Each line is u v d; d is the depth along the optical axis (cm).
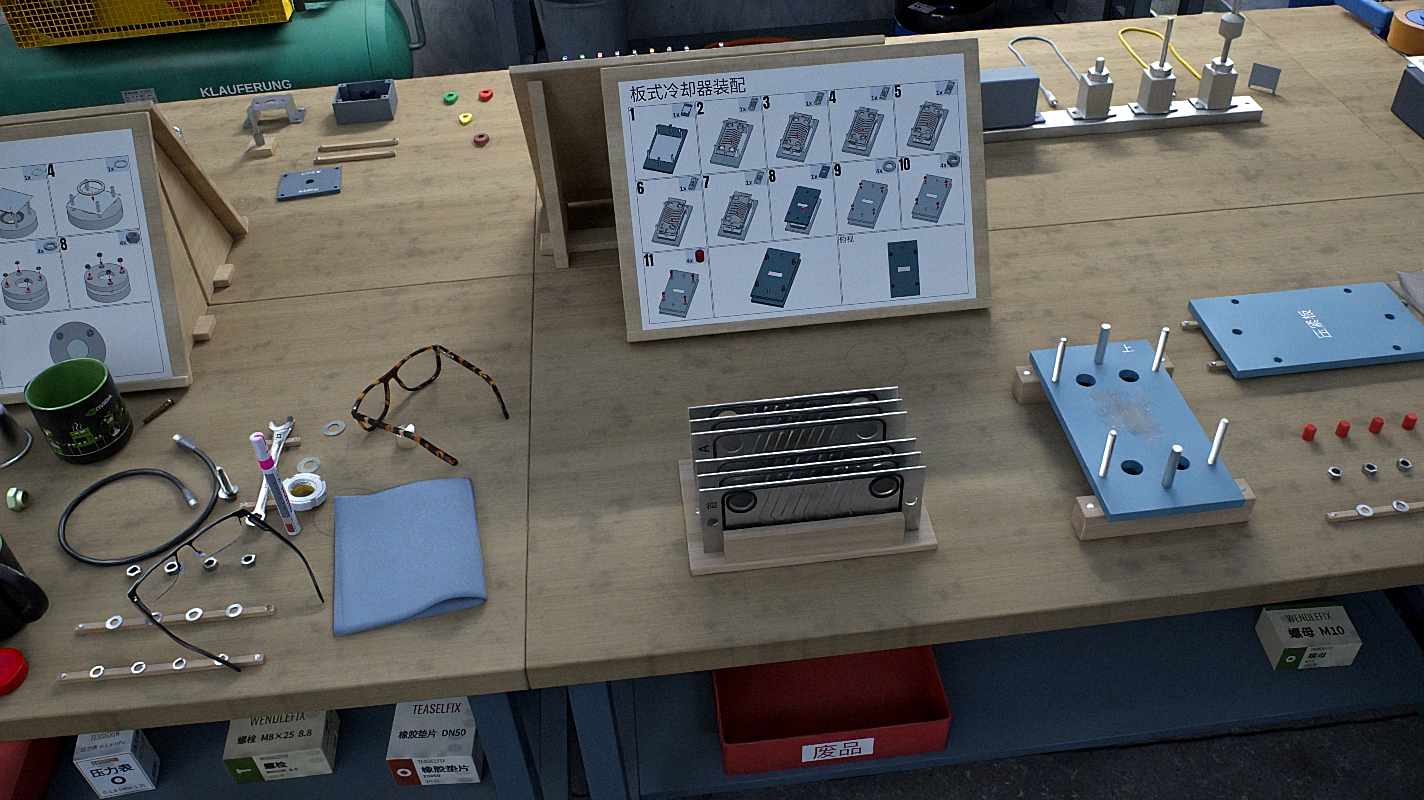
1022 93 175.8
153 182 137.7
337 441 134.4
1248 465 125.0
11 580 109.8
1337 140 176.8
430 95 201.0
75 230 138.0
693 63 139.5
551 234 155.4
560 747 168.6
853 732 159.6
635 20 364.2
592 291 154.6
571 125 152.2
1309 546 116.0
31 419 139.7
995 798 183.1
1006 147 178.8
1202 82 181.5
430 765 161.5
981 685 173.5
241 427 137.0
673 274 143.7
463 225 168.5
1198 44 204.0
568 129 153.0
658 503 124.7
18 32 293.3
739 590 115.2
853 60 140.7
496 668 109.3
